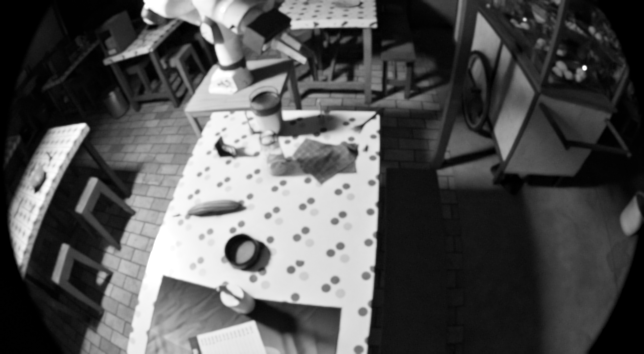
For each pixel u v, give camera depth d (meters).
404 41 2.039
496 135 1.589
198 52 3.235
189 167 1.037
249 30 0.559
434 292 0.960
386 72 2.116
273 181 0.962
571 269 1.240
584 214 1.443
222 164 1.029
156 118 2.486
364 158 0.986
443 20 3.032
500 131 1.525
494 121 1.616
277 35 0.592
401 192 1.242
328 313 0.687
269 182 0.961
